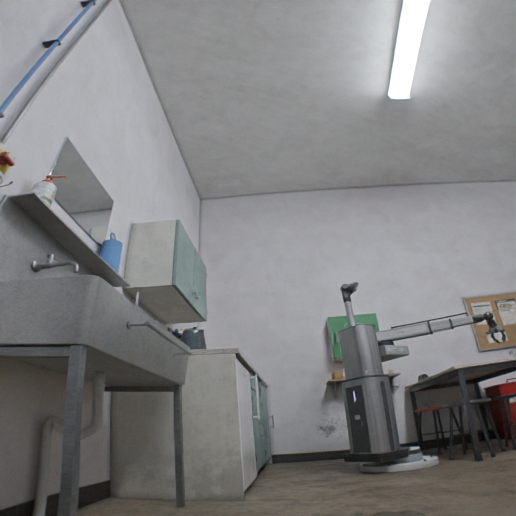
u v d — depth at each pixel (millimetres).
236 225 4603
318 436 3154
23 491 1002
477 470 1598
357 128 3801
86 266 1755
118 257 1898
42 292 958
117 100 2311
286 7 2473
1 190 1189
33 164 1390
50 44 1420
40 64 1288
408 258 4128
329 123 3729
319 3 2442
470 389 3233
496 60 2895
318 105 3492
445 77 3116
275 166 4358
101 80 2053
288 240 4410
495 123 3668
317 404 3332
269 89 3287
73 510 670
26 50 1302
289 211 4654
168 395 1770
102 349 966
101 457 1525
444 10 2474
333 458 3015
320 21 2596
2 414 1017
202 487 1493
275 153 4147
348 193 4742
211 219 4693
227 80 3164
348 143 4021
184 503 1334
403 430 3096
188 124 3663
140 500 1433
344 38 2752
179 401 1595
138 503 1369
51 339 891
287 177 4560
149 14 2465
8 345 910
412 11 2380
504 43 2728
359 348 2422
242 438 1687
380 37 2732
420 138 3939
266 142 3974
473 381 3211
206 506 1329
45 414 1232
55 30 1513
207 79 3139
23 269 1268
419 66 3010
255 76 3135
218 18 2545
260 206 4741
